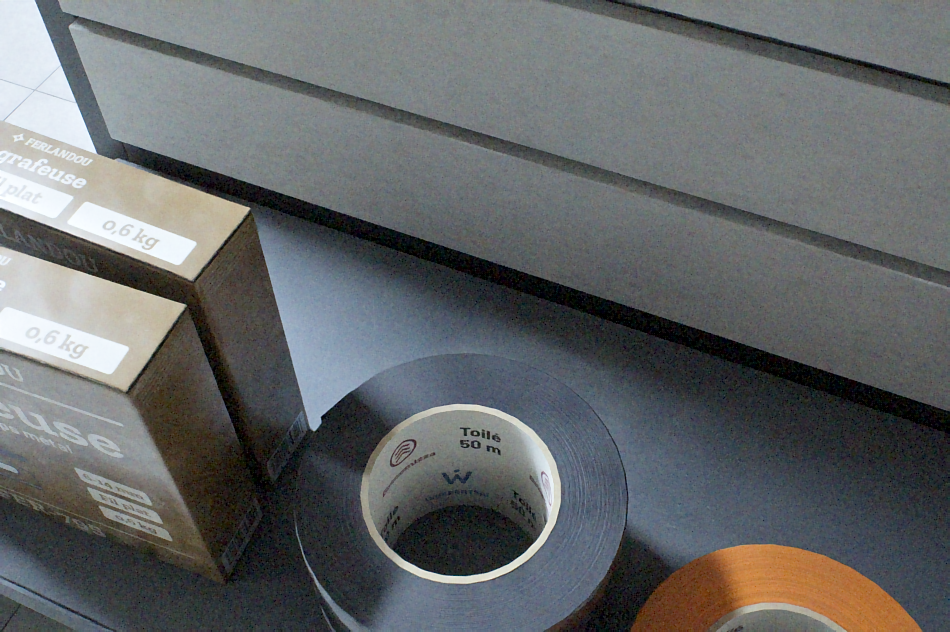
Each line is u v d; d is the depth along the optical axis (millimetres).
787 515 531
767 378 582
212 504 466
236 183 677
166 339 426
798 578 460
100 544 524
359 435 451
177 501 440
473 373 470
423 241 641
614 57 465
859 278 504
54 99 925
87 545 524
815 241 504
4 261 409
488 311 612
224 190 689
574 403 460
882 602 452
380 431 452
